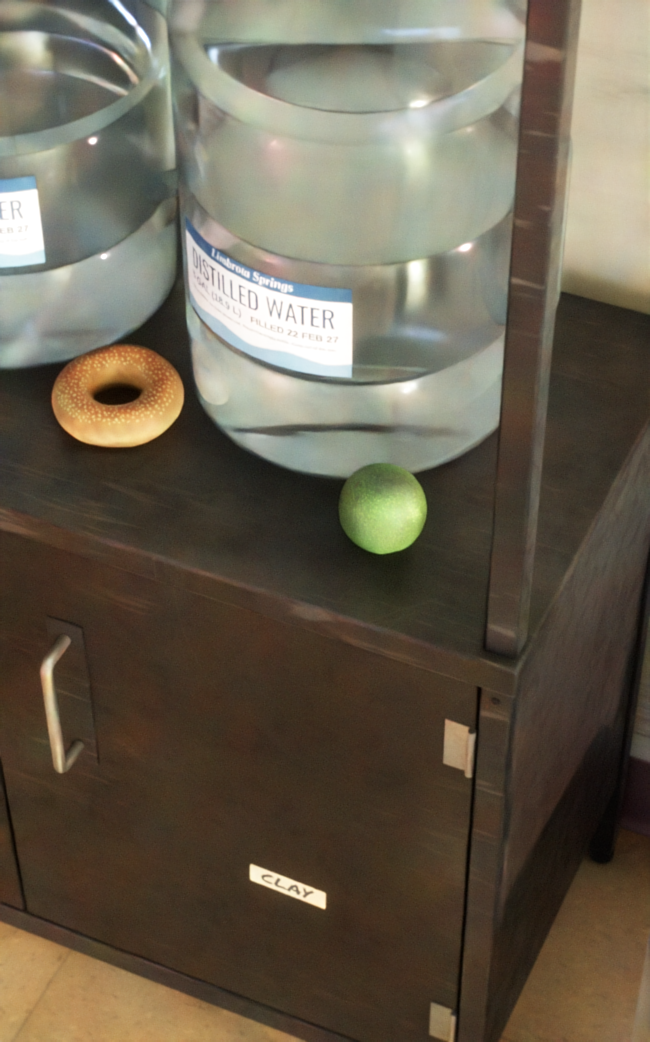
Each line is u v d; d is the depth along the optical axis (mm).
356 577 1593
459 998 1859
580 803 2005
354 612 1568
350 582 1590
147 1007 2154
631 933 2210
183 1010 2151
